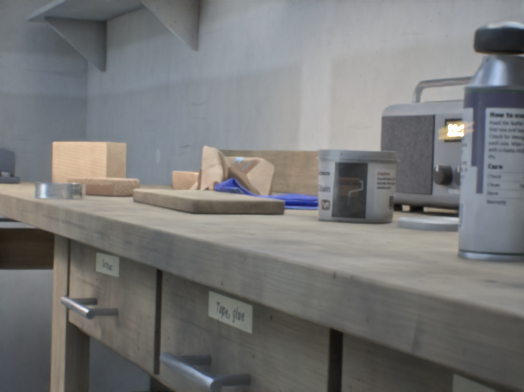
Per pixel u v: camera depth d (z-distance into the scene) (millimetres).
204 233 1017
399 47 1959
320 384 849
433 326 604
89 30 3760
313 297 743
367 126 2062
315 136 2266
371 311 669
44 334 2790
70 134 4010
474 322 568
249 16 2606
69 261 1621
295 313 770
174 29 2898
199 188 1826
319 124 2250
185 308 1140
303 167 2260
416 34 1906
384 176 1289
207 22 2870
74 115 4013
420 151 1550
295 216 1382
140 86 3411
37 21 3848
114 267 1389
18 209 1707
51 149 3985
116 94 3662
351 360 803
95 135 3905
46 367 2796
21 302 2765
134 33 3482
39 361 2788
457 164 1478
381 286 658
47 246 2470
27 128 3949
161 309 1238
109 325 1408
